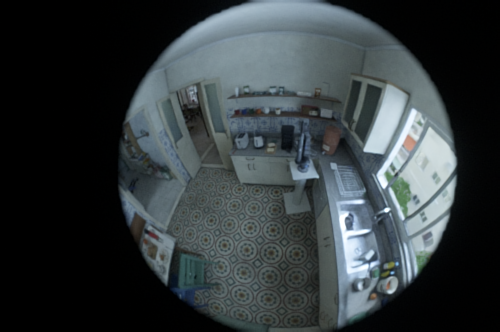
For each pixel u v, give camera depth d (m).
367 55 0.990
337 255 0.873
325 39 0.993
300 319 0.758
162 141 1.513
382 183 1.141
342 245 0.941
